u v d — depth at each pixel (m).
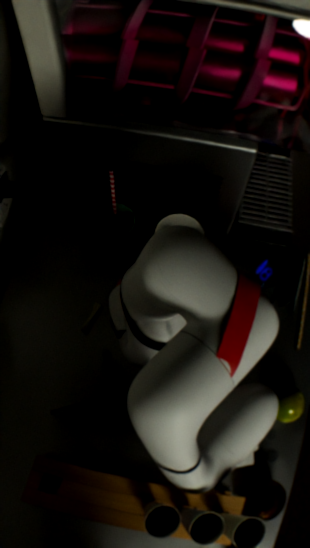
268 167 0.863
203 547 0.601
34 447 0.776
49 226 0.998
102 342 0.847
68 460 0.739
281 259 0.829
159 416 0.359
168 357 0.384
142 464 0.713
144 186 0.814
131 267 0.528
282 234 0.802
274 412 0.473
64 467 0.633
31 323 0.900
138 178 0.799
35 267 0.958
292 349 0.736
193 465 0.396
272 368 0.732
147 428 0.371
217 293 0.384
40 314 0.905
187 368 0.366
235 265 0.852
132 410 0.385
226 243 0.879
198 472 0.411
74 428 0.778
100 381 0.811
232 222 0.811
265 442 0.667
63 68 0.652
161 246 0.419
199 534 0.440
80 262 0.940
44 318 0.899
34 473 0.638
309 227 0.842
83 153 0.793
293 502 1.134
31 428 0.796
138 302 0.487
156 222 0.905
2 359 0.876
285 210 0.839
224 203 0.768
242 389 0.511
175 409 0.355
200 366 0.363
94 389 0.806
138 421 0.379
